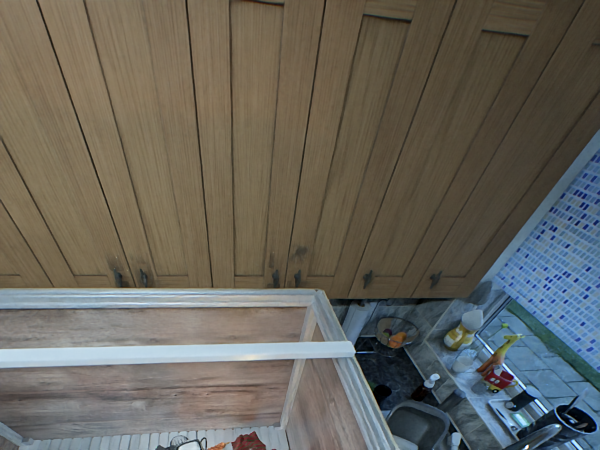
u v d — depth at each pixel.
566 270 0.876
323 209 0.836
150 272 0.929
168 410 1.041
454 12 0.558
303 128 0.676
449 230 0.931
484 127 0.714
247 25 0.546
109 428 1.101
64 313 0.654
